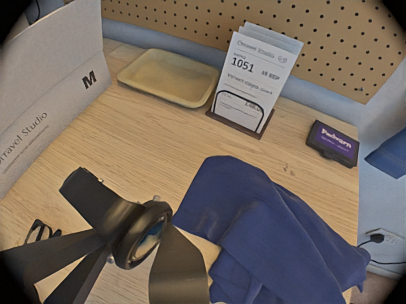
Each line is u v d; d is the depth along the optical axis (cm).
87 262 10.5
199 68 45.9
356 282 24.4
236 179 30.2
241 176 29.9
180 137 36.3
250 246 25.6
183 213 28.6
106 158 32.5
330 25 30.5
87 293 9.6
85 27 28.0
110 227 10.0
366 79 34.3
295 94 45.5
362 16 27.1
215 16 37.4
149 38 49.6
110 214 10.1
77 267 10.2
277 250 25.5
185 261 7.2
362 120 42.8
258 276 23.8
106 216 10.1
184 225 27.7
